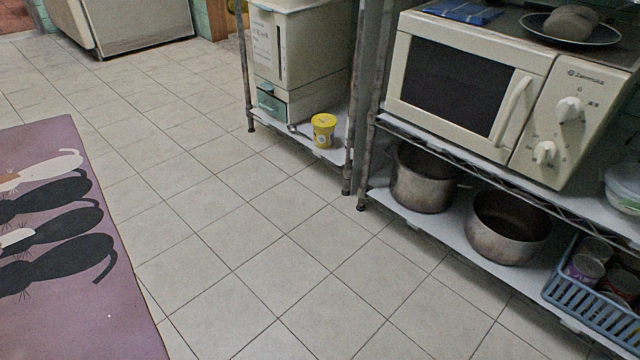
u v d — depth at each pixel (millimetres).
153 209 1257
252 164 1458
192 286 1035
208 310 981
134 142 1550
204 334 932
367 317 979
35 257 1089
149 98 1833
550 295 927
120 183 1352
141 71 2060
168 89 1909
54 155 1459
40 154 1461
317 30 1298
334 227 1218
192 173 1406
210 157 1485
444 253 1149
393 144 1211
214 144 1553
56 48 2268
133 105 1777
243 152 1516
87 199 1278
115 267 1071
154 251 1123
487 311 1003
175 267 1081
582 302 914
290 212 1265
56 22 2240
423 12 840
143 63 2140
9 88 1869
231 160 1474
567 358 912
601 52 683
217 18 2352
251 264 1097
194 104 1800
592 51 686
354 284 1055
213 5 2292
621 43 723
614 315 808
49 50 2243
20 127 1601
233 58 2231
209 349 904
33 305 974
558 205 765
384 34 886
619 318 838
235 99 1850
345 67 1512
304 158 1497
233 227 1205
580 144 699
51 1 2099
